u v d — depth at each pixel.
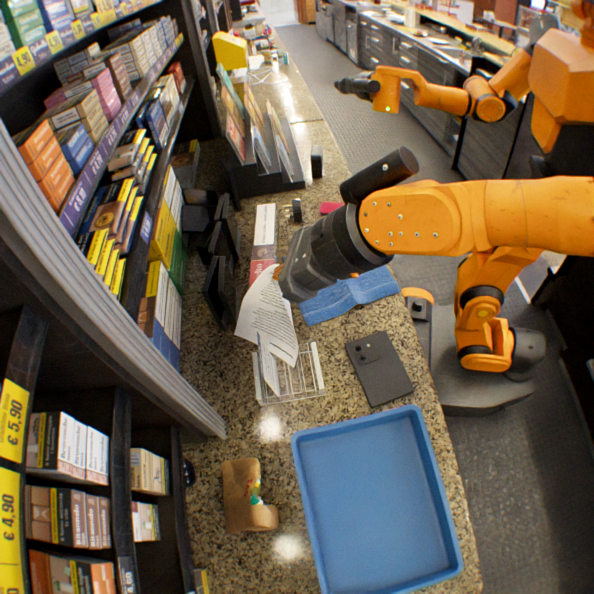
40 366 0.298
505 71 0.609
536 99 0.520
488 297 0.886
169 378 0.389
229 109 0.879
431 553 0.439
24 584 0.117
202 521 0.504
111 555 0.244
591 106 0.353
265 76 1.602
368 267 0.408
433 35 2.325
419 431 0.539
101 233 0.393
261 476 0.549
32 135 0.230
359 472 0.538
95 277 0.256
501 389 1.221
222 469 0.558
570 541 0.911
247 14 2.983
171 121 0.730
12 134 0.411
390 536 0.467
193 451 0.580
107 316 0.270
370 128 2.715
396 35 2.480
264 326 0.658
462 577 0.405
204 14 1.254
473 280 0.903
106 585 0.211
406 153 0.338
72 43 0.258
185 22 0.807
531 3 4.435
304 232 0.501
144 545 0.379
